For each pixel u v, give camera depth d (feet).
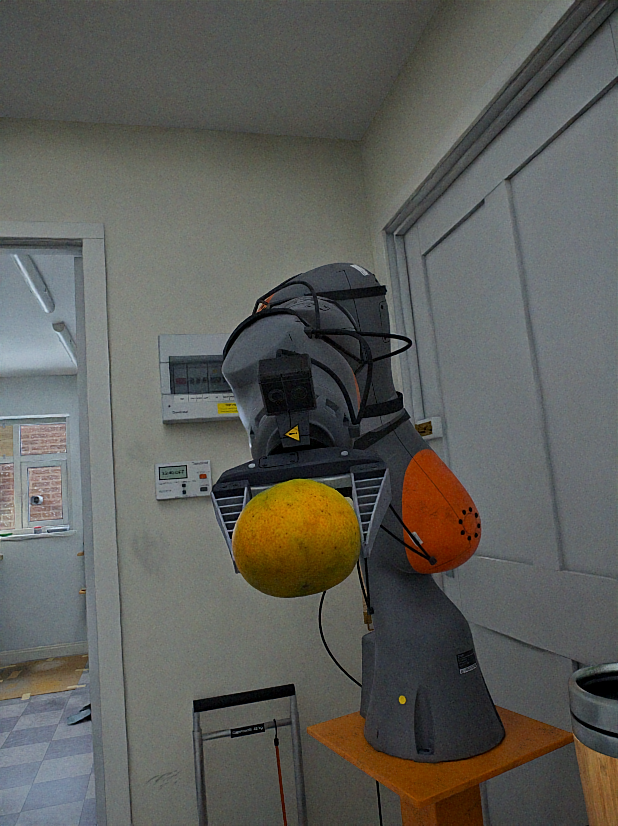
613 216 3.429
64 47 4.890
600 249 3.543
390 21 4.927
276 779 5.400
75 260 6.000
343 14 4.811
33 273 9.249
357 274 3.088
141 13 4.618
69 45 4.874
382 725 3.153
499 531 4.755
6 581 15.850
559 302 3.927
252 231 6.158
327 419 1.709
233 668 5.456
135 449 5.534
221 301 5.960
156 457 5.571
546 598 4.139
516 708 4.627
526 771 4.528
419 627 3.181
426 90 5.072
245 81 5.516
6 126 5.684
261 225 6.193
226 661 5.450
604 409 3.582
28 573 16.015
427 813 3.126
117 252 5.771
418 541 3.147
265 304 2.953
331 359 1.962
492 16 4.076
